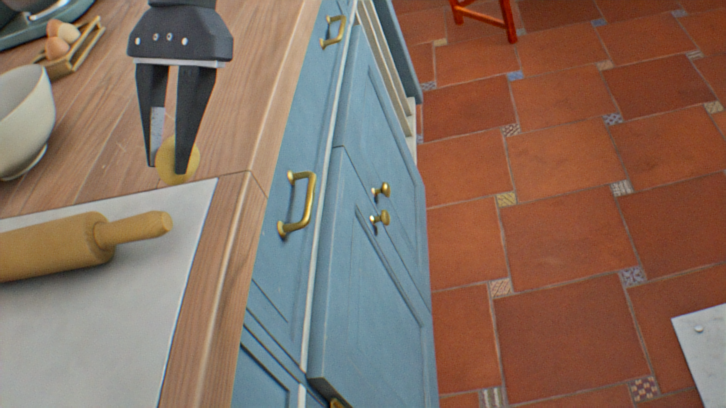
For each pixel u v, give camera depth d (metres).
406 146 1.593
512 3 2.760
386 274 1.088
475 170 1.885
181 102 0.458
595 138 1.916
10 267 0.447
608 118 1.986
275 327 0.626
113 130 0.683
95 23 0.954
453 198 1.798
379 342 0.910
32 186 0.607
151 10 0.475
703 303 1.359
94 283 0.463
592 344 1.323
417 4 2.918
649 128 1.912
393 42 1.937
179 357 0.391
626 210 1.649
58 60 0.838
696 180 1.693
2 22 1.074
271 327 0.617
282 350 0.623
